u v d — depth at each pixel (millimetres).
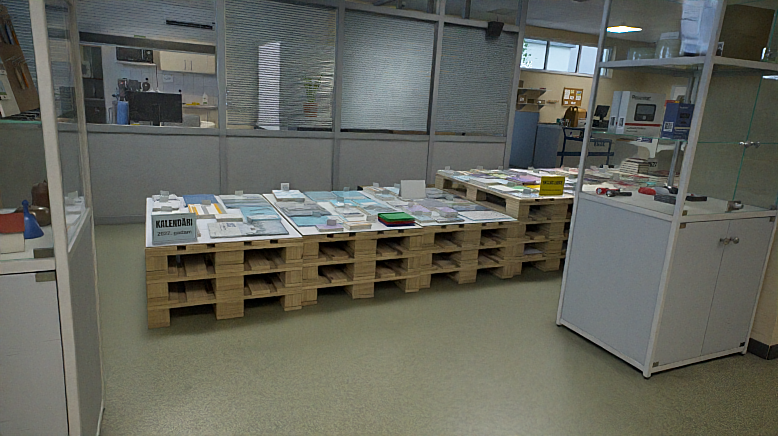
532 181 4174
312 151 5002
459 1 8740
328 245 3192
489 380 2289
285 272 2815
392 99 5280
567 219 3822
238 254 2677
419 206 3673
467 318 2926
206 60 8077
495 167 6012
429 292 3282
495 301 3205
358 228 3036
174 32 8082
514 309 3099
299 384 2163
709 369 2534
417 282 3266
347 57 4972
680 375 2454
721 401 2259
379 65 5131
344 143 5126
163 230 2546
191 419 1900
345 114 5102
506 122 5956
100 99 9151
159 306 2566
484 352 2541
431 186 5544
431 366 2375
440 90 5498
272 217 3146
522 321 2935
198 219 3042
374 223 3217
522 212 3607
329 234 3001
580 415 2078
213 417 1918
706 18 2470
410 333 2693
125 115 5839
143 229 4284
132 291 3015
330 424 1917
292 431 1865
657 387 2332
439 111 5555
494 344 2632
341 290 3222
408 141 5433
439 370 2345
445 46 5402
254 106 4695
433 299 3171
